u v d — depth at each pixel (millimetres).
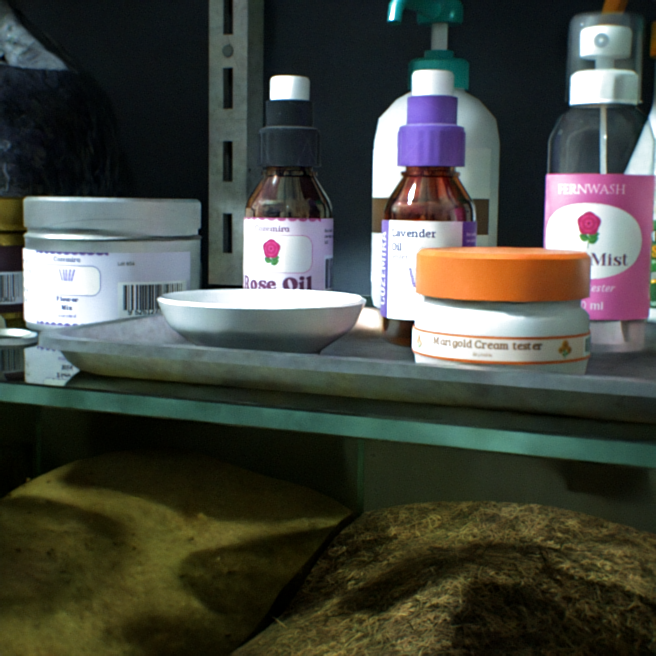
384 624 589
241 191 824
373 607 616
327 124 820
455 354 389
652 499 738
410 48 791
